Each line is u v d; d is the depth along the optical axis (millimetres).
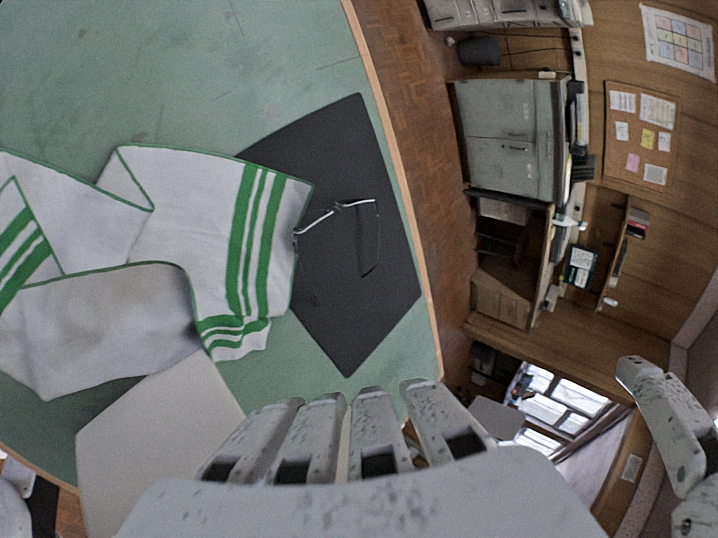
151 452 170
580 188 1860
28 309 127
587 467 2967
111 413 207
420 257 567
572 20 714
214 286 292
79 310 173
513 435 2808
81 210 158
